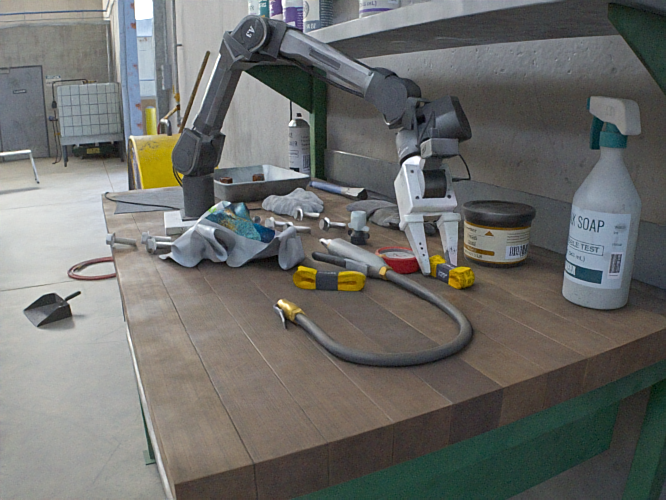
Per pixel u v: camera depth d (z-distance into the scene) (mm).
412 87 814
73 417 1925
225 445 394
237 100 2574
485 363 516
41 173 8902
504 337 571
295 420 427
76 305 3020
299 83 1613
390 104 806
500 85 972
